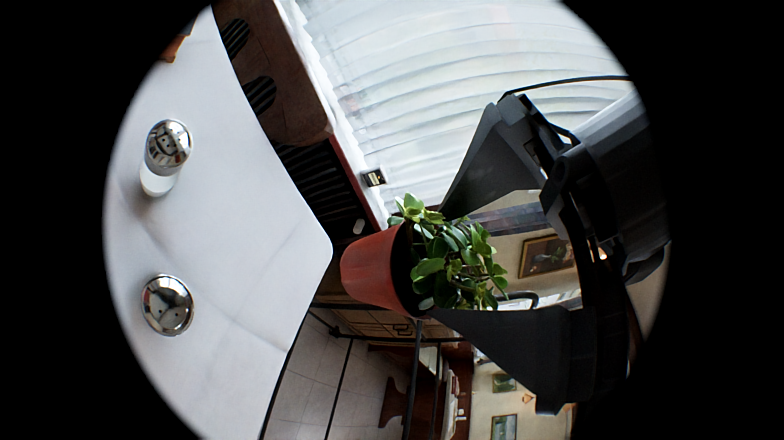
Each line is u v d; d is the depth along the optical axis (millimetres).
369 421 1361
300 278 273
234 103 188
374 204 966
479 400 2297
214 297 148
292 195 286
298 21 505
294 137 296
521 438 1399
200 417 71
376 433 1381
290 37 228
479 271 1263
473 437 1785
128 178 70
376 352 1829
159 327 53
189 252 132
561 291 1465
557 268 1264
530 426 1501
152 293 54
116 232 58
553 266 1258
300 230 293
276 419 645
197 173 147
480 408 2173
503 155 92
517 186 106
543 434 1243
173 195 120
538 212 838
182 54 90
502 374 2483
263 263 219
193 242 138
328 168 899
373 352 1776
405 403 1569
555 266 1254
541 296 1554
